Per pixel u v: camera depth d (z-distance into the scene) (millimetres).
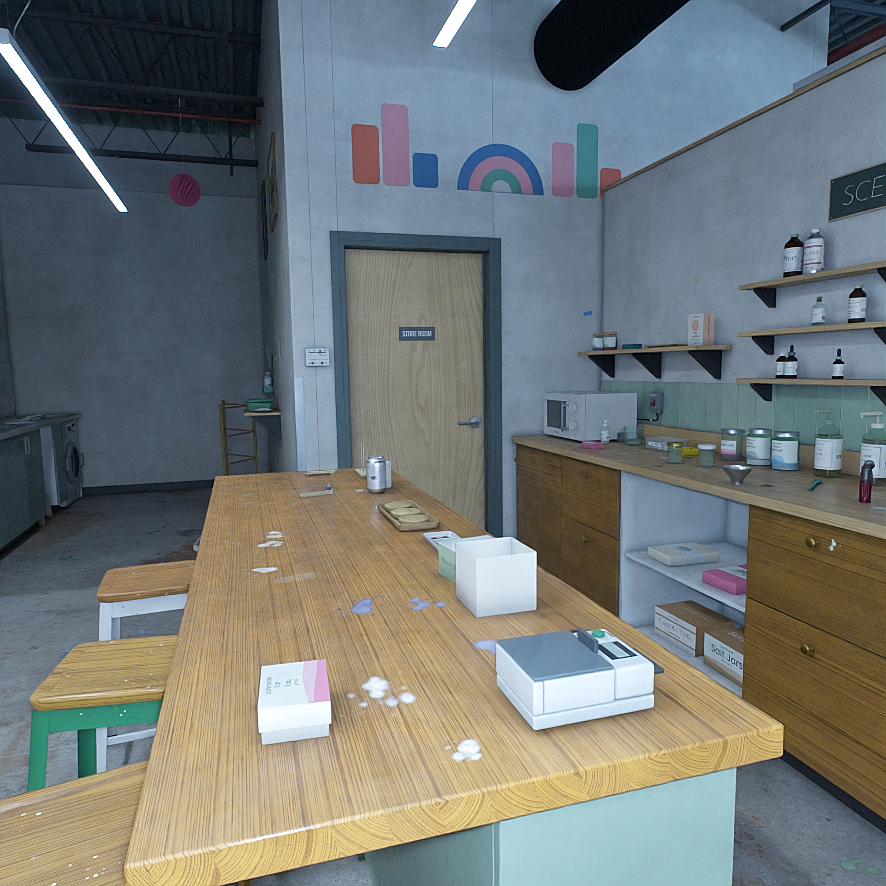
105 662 1552
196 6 4789
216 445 7553
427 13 3636
